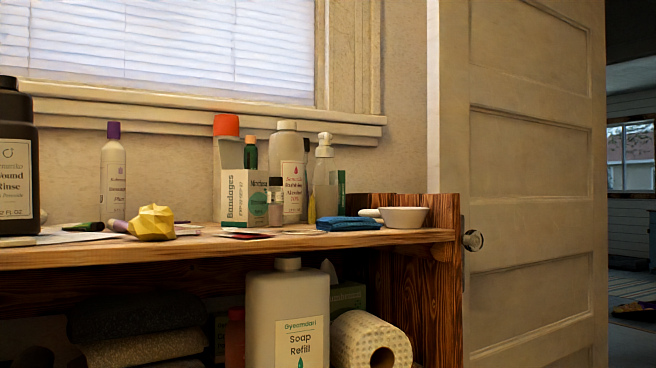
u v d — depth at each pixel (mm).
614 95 6602
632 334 3356
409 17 1273
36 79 842
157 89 956
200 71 1002
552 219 1348
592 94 1529
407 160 1260
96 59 901
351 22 1158
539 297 1319
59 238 601
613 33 3613
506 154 1224
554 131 1388
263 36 1073
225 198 819
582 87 1510
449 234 780
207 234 684
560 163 1408
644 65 5049
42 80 847
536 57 1330
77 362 747
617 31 3586
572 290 1444
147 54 950
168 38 972
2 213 546
